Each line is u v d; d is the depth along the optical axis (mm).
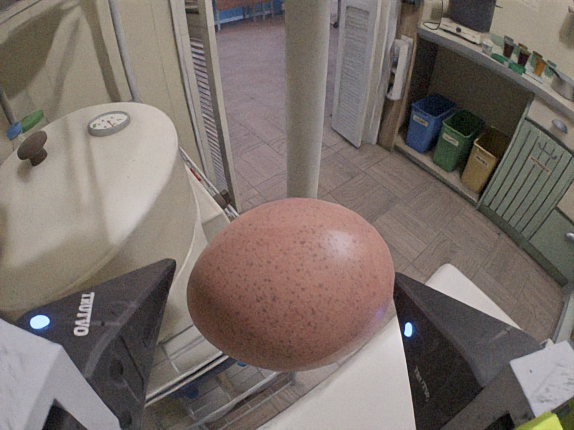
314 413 220
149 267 87
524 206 1261
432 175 1800
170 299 294
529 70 1037
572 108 817
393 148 1977
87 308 57
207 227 380
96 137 259
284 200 92
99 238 199
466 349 53
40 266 172
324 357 76
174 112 948
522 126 1084
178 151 297
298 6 123
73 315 52
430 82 1948
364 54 1490
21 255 170
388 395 227
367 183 1742
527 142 1098
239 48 3415
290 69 154
